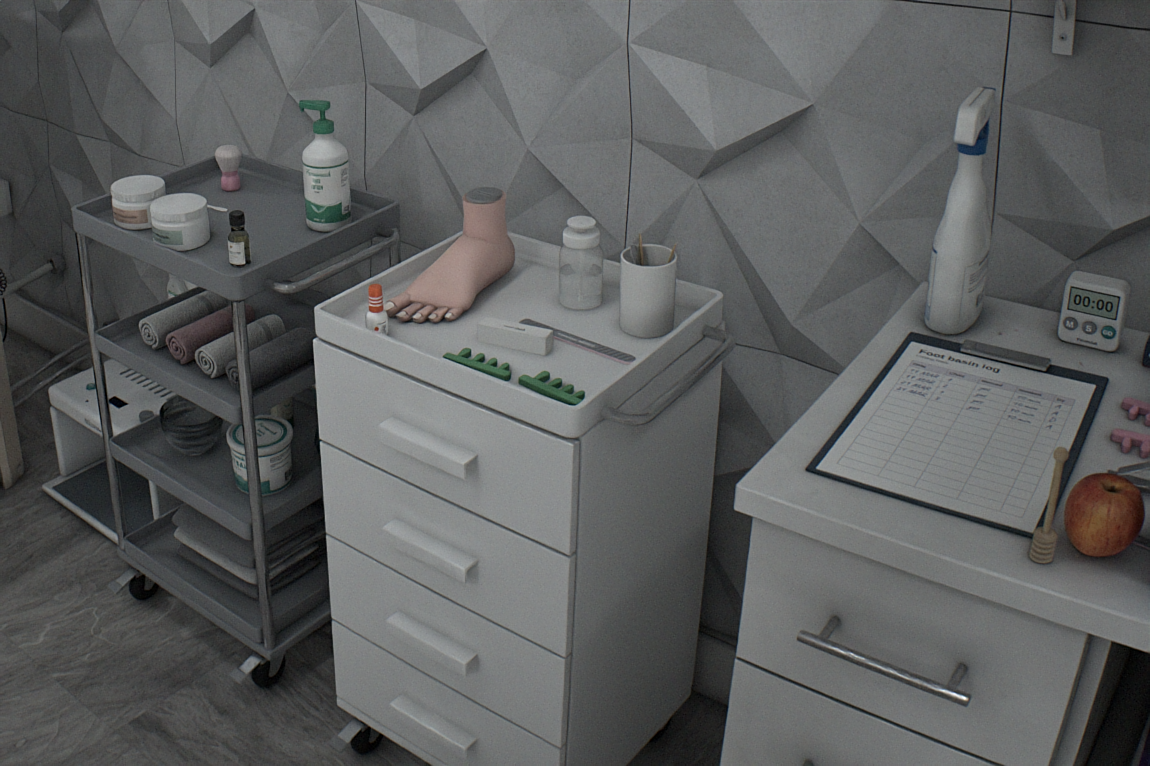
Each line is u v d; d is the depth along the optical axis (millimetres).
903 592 969
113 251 2859
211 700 1893
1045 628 872
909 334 1280
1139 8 1211
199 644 2034
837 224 1520
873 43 1452
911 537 948
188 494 1926
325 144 1906
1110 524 849
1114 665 976
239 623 1903
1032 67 1313
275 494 1947
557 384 1408
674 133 1691
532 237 1920
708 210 1694
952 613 935
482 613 1475
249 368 1755
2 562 2284
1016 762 901
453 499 1474
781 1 1546
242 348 1742
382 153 2140
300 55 2232
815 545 1030
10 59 3033
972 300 1266
